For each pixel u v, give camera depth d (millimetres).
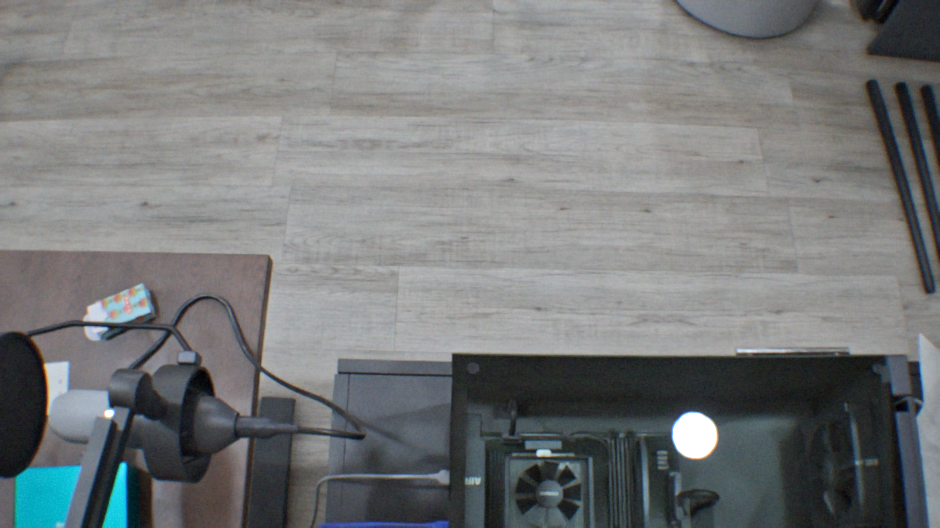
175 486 879
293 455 1619
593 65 2024
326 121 1946
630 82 2005
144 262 992
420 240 1819
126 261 992
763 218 1853
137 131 1934
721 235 1833
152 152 1909
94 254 996
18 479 833
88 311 942
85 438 623
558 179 1887
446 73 2007
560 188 1877
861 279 1792
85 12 2099
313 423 1647
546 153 1915
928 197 1861
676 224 1843
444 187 1875
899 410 714
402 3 2101
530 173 1892
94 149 1913
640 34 2070
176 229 1824
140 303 946
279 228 1828
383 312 1749
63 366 933
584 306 1759
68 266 989
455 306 1756
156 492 876
